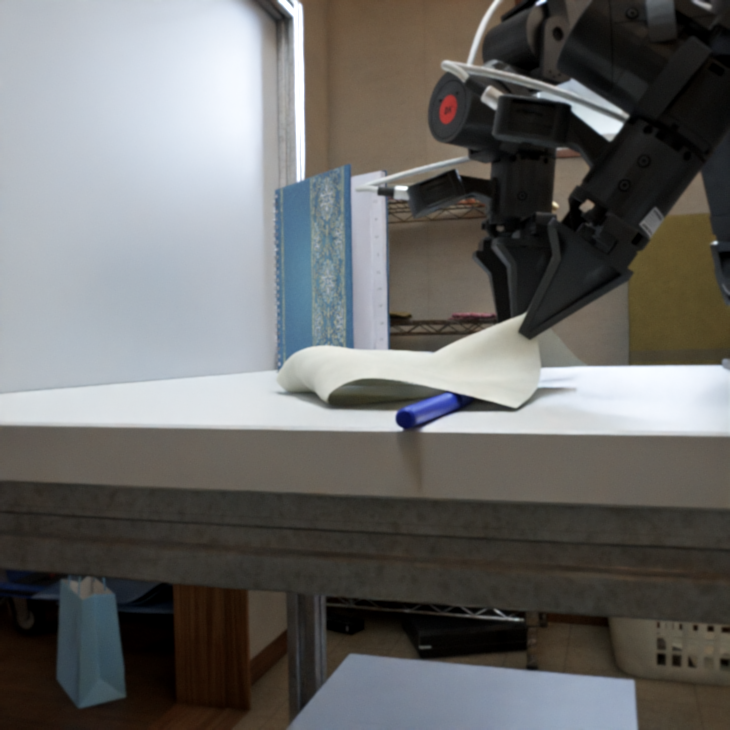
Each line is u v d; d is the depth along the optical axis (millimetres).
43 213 713
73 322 753
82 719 1773
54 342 727
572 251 532
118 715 1791
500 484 326
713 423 333
